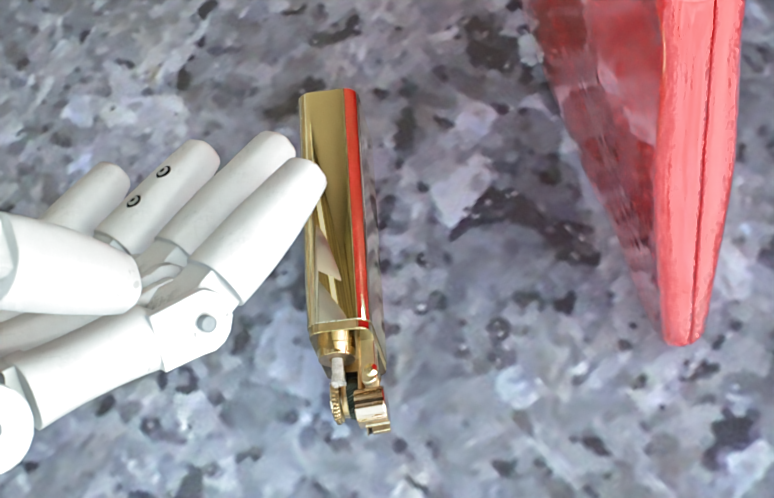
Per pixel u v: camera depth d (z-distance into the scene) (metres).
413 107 0.390
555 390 0.350
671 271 0.302
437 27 0.401
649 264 0.315
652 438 0.341
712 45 0.233
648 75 0.252
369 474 0.347
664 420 0.342
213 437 0.356
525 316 0.359
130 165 0.394
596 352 0.352
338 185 0.350
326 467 0.349
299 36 0.406
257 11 0.411
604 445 0.342
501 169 0.378
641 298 0.349
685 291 0.310
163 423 0.360
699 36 0.230
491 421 0.348
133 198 0.318
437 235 0.372
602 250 0.364
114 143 0.398
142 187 0.321
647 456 0.339
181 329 0.276
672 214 0.281
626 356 0.351
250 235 0.284
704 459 0.337
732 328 0.350
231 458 0.353
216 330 0.281
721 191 0.278
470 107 0.388
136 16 0.417
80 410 0.364
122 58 0.411
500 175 0.377
